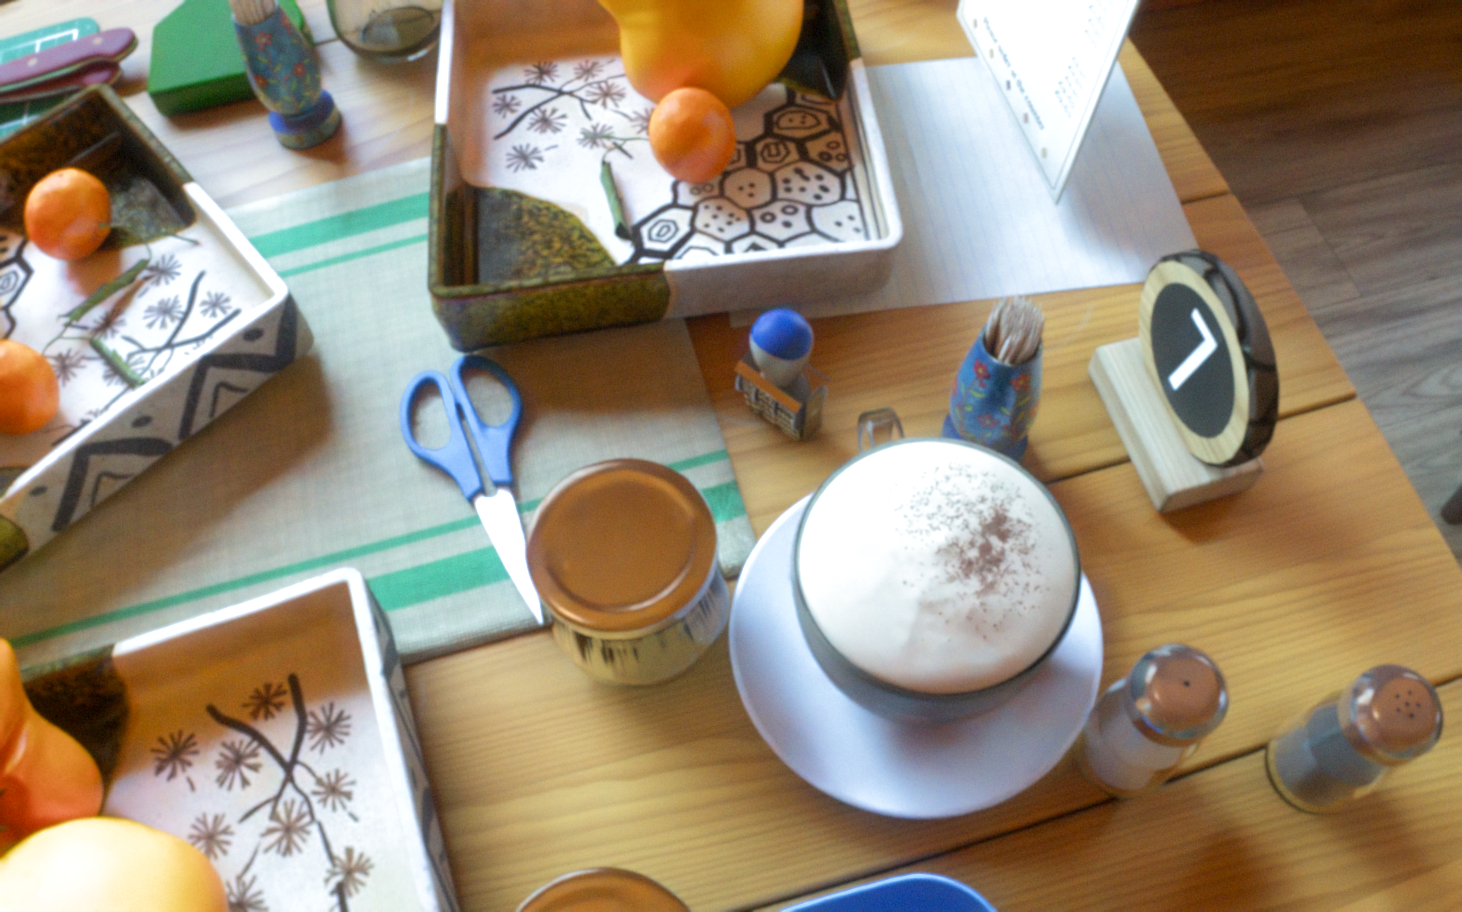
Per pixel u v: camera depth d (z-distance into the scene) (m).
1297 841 0.424
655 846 0.433
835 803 0.440
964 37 0.648
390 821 0.424
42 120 0.569
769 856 0.430
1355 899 0.412
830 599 0.380
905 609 0.371
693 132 0.539
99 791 0.407
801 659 0.455
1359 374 1.405
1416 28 1.729
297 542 0.500
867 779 0.427
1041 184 0.590
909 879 0.381
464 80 0.609
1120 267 0.562
